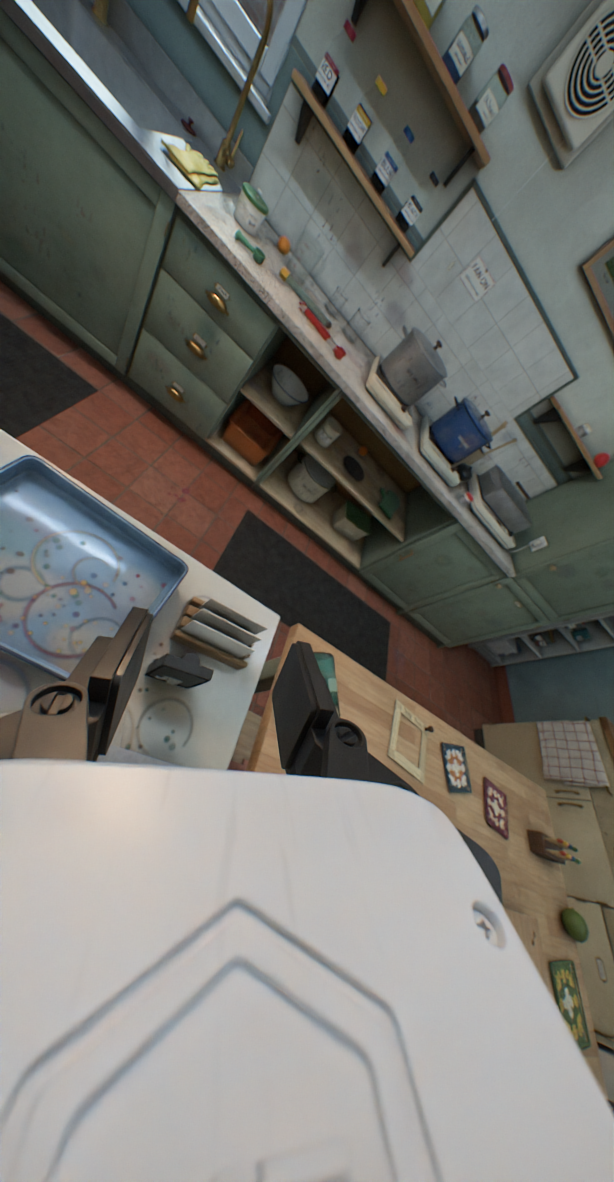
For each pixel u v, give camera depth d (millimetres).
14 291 1526
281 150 1361
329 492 2431
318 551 2262
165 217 1150
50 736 66
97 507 555
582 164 1216
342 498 2520
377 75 1183
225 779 55
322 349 1354
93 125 1030
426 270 1521
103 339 1531
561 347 1602
